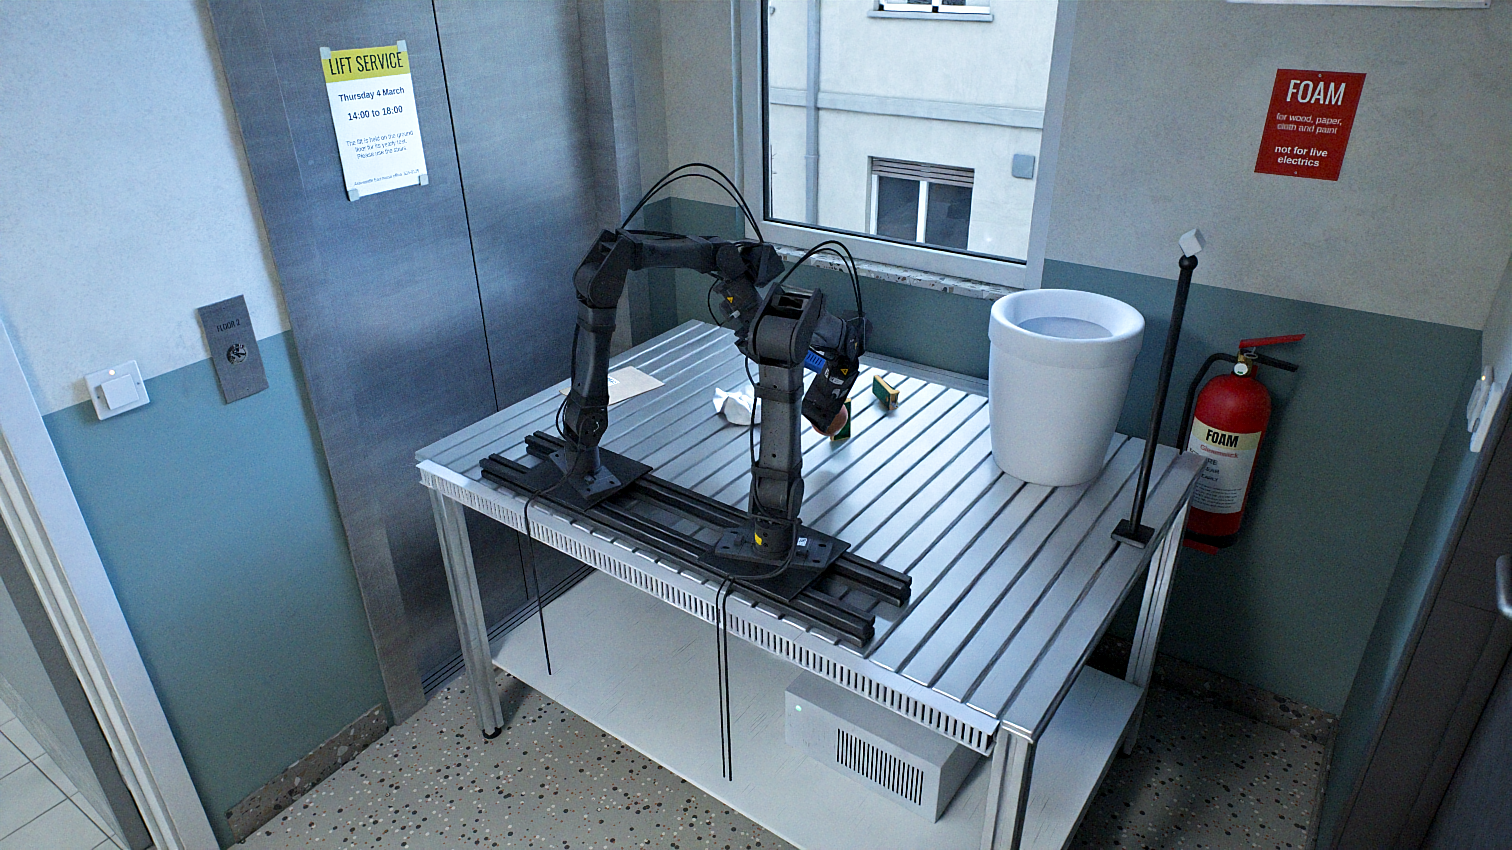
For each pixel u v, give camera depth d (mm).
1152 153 2037
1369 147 1815
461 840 2145
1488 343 1688
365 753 2377
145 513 1797
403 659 2412
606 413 1791
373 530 2232
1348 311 1945
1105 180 2114
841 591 1586
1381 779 1556
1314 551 2176
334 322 2010
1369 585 2137
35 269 1551
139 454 1760
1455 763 1466
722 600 1575
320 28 1920
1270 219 1959
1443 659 1426
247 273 1842
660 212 2822
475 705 2375
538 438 1994
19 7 1447
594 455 1814
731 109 2598
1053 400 1756
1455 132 1733
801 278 2689
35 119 1500
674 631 2408
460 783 2288
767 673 2267
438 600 2586
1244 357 1986
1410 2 1692
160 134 1653
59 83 1514
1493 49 1658
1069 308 1905
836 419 1894
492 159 2360
